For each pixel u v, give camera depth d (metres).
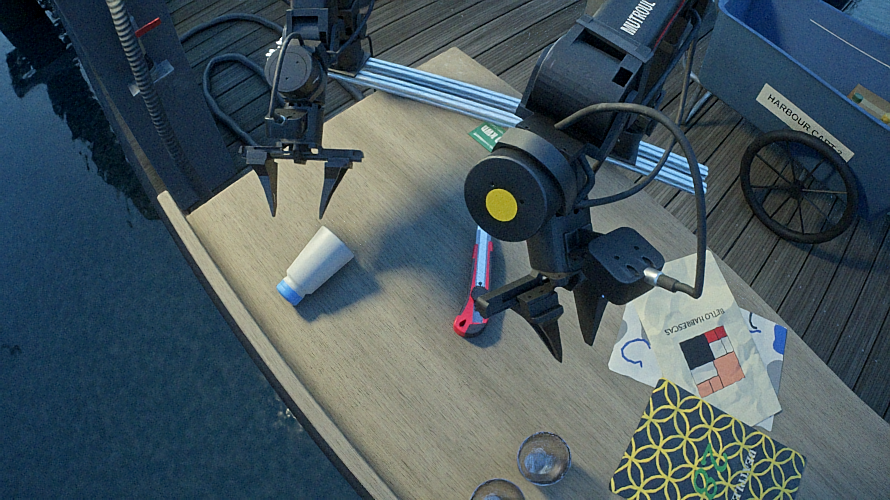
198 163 1.676
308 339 0.683
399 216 0.780
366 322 0.697
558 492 0.587
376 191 0.802
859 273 1.683
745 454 0.597
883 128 1.211
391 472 0.600
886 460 0.582
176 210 0.688
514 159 0.325
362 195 0.798
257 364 1.584
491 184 0.343
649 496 0.578
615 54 0.354
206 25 2.294
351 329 0.692
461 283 0.727
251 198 0.794
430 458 0.610
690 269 0.739
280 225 0.770
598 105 0.321
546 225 0.399
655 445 0.612
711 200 1.837
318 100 0.661
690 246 0.761
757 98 1.544
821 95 1.322
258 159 0.659
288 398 1.516
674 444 0.611
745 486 0.575
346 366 0.666
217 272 0.642
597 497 0.582
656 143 1.968
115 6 0.866
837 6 2.589
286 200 0.792
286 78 0.592
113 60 1.160
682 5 0.400
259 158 0.659
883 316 1.588
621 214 0.787
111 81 1.199
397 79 0.925
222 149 1.718
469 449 0.616
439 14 2.342
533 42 2.250
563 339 0.688
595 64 0.332
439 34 2.263
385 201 0.793
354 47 0.862
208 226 0.768
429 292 0.720
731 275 0.736
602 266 0.347
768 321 0.694
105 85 1.194
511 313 0.706
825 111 1.345
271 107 0.529
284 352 0.673
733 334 0.685
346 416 0.634
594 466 0.602
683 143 0.277
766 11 1.734
